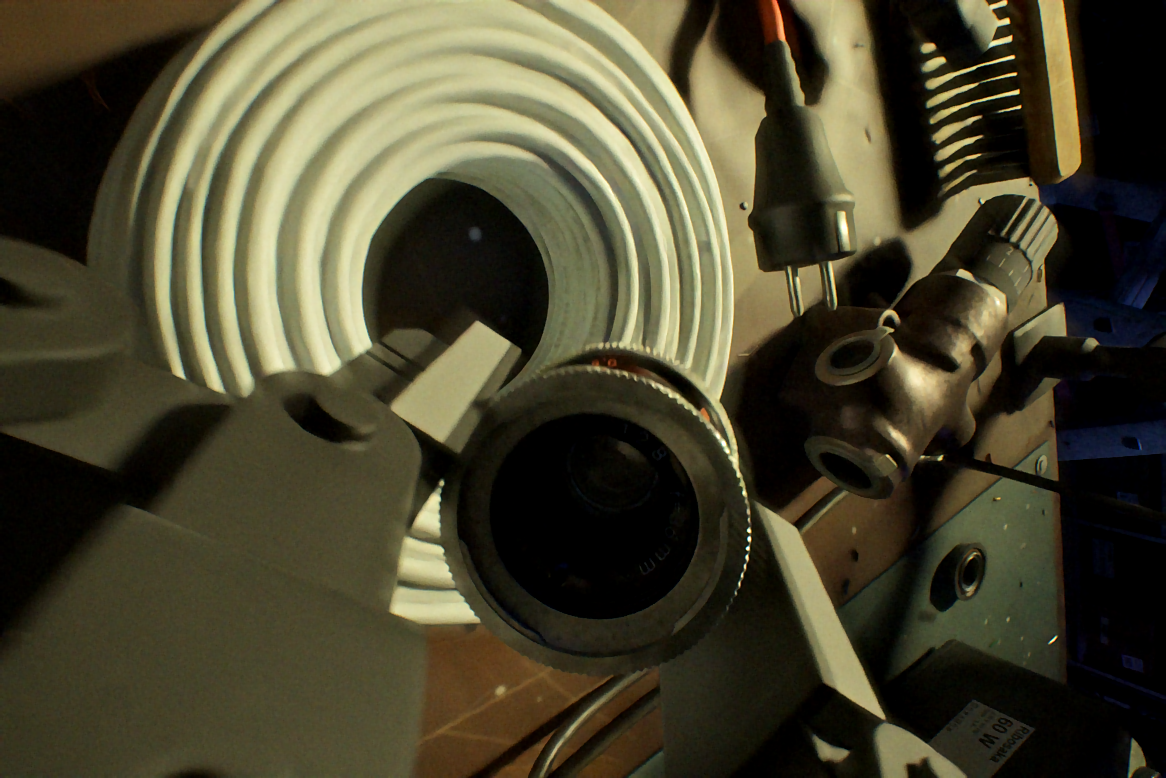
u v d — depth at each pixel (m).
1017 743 0.312
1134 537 2.315
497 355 0.078
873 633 0.360
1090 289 2.013
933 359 0.274
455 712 0.240
